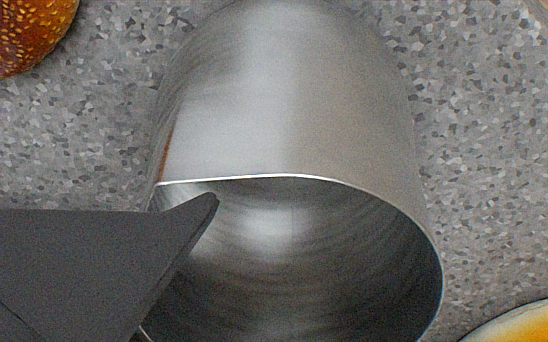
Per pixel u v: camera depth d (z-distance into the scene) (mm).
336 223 281
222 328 249
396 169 197
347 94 213
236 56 229
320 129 196
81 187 336
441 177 305
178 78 245
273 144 192
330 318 248
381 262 247
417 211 189
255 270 272
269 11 243
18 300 69
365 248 259
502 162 295
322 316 250
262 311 258
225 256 274
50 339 67
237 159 189
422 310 213
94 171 329
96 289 81
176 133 203
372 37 246
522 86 273
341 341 239
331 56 224
